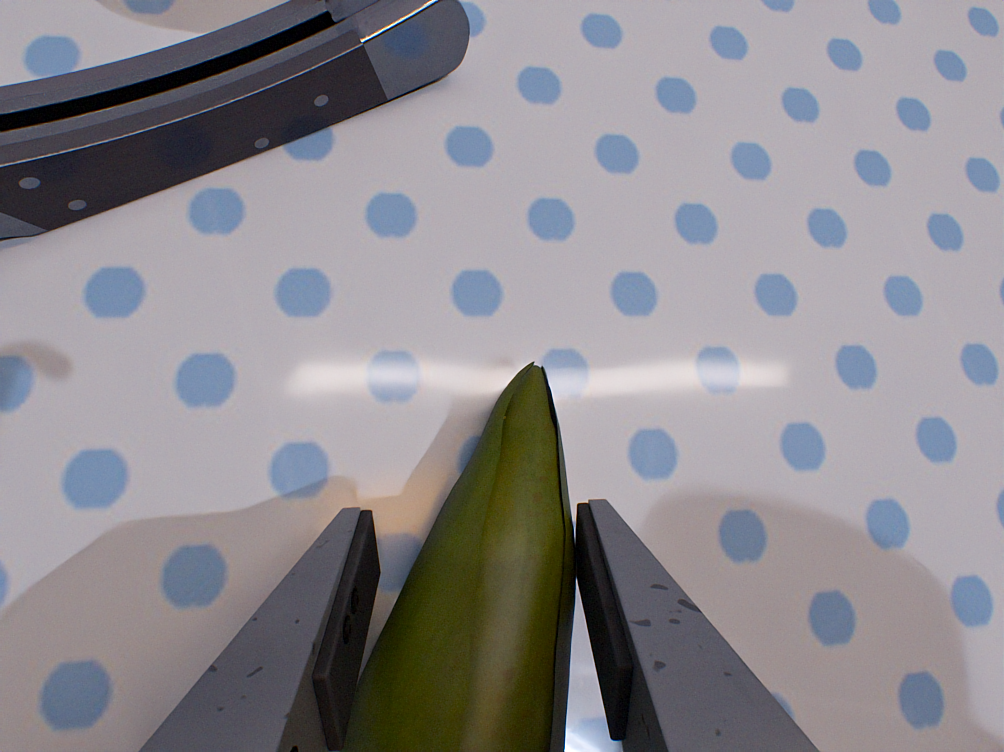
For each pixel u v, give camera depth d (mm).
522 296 127
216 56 108
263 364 114
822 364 135
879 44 164
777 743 55
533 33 145
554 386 123
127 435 107
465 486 96
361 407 115
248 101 109
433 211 128
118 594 100
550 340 125
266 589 105
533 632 84
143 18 128
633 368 127
